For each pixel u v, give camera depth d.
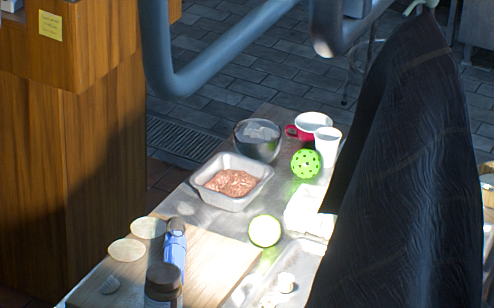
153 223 2.684
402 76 1.283
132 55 3.696
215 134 4.602
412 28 1.263
